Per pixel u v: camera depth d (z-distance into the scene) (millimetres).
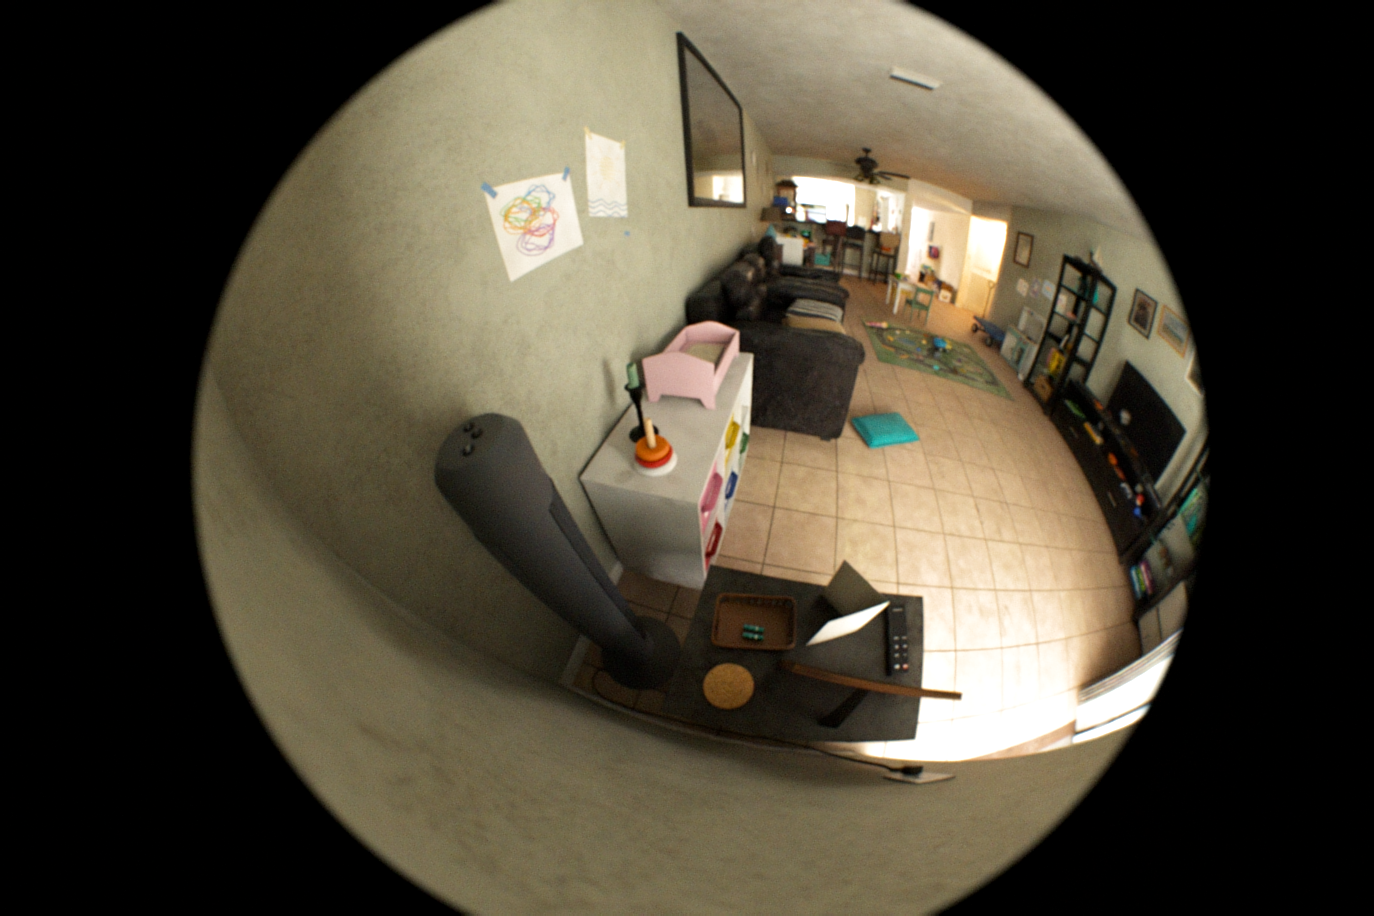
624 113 543
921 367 2457
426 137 152
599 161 573
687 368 980
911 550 1236
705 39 518
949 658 848
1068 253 1157
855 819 116
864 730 431
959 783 142
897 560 1214
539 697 409
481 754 98
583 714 450
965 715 649
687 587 1221
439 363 400
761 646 600
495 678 356
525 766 116
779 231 4822
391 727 58
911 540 1272
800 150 3199
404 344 320
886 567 1197
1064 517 1148
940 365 2517
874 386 2205
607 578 591
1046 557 1012
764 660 579
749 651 596
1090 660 464
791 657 577
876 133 1677
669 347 1180
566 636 911
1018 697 590
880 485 1523
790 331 1396
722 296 1477
